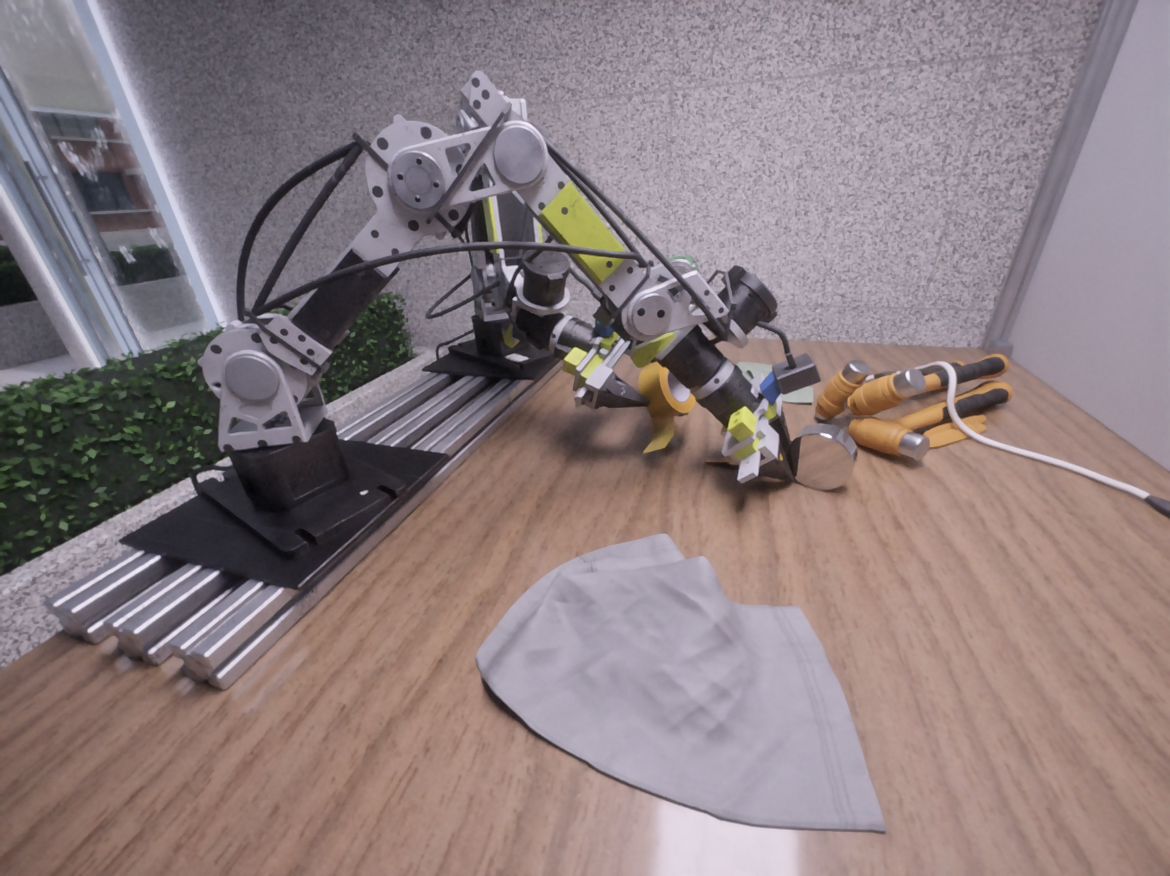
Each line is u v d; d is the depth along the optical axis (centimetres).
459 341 227.8
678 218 174.3
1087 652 36.0
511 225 67.6
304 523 45.2
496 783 29.7
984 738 30.8
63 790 30.4
